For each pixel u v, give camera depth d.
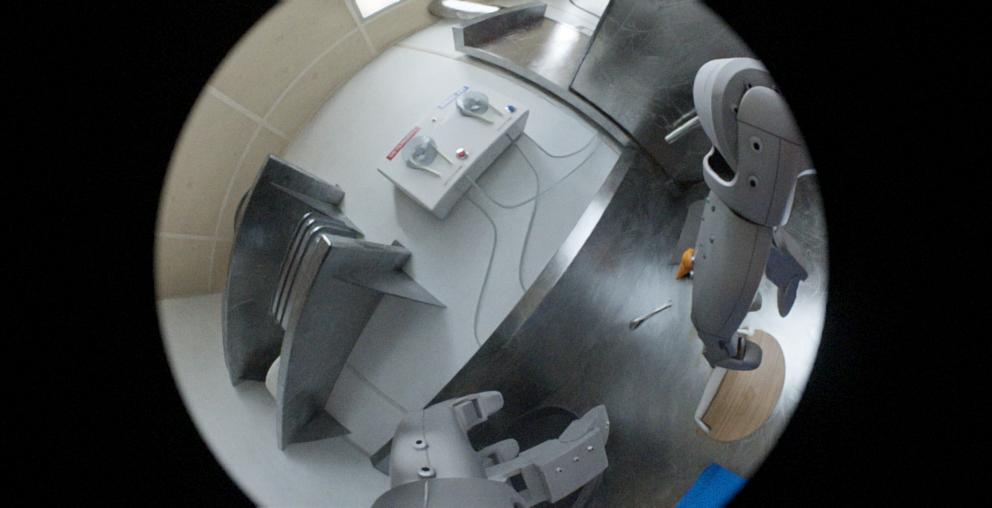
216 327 0.283
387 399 0.581
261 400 0.331
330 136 0.570
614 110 0.472
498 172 0.588
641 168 0.528
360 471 0.450
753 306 0.067
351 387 0.581
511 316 0.551
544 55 0.513
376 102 0.574
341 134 0.572
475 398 0.153
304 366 0.289
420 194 0.464
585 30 0.584
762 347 0.058
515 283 0.592
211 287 0.322
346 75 0.534
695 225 0.375
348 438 0.576
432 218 0.585
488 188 0.588
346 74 0.529
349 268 0.306
